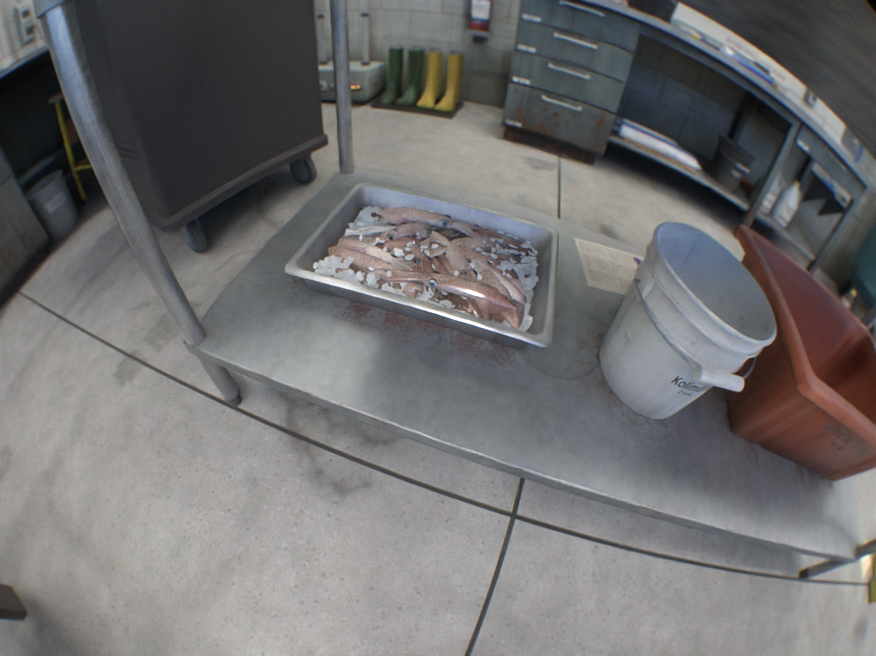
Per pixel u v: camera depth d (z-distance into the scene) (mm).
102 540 594
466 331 583
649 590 534
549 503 657
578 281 672
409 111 1798
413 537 632
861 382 342
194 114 742
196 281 1009
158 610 530
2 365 848
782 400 335
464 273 610
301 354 571
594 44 995
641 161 1681
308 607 559
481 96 1929
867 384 319
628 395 499
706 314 313
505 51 1613
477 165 1410
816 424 311
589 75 1127
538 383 541
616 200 1329
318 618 548
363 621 547
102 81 552
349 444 735
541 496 666
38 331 926
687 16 850
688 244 434
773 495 396
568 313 622
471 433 497
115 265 1084
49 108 1122
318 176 1340
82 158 1522
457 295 593
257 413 772
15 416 745
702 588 510
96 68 524
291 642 521
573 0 866
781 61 196
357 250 651
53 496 633
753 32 176
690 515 406
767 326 324
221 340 589
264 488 681
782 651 335
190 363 845
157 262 438
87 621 488
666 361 404
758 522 376
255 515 651
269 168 1045
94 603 514
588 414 509
